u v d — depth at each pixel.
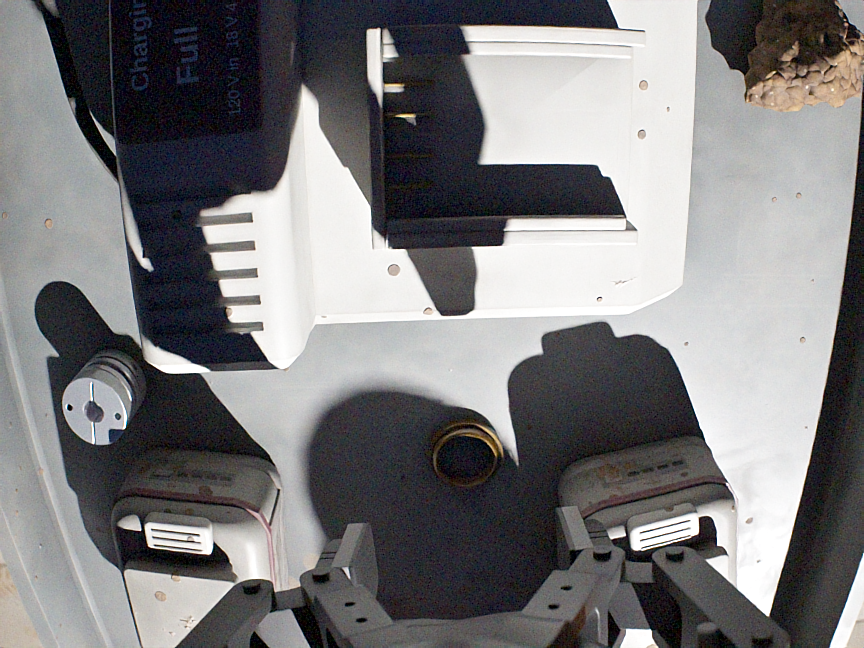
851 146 0.295
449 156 0.217
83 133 0.243
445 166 0.218
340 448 0.335
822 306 0.327
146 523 0.278
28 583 0.301
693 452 0.332
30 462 0.315
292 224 0.208
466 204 0.223
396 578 0.368
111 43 0.171
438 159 0.217
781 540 0.383
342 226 0.238
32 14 0.238
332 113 0.223
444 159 0.217
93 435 0.288
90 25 0.245
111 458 0.327
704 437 0.350
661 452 0.337
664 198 0.253
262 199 0.197
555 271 0.251
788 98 0.262
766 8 0.261
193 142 0.188
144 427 0.321
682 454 0.332
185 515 0.285
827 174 0.300
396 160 0.216
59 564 0.335
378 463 0.339
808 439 0.357
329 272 0.244
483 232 0.216
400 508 0.351
